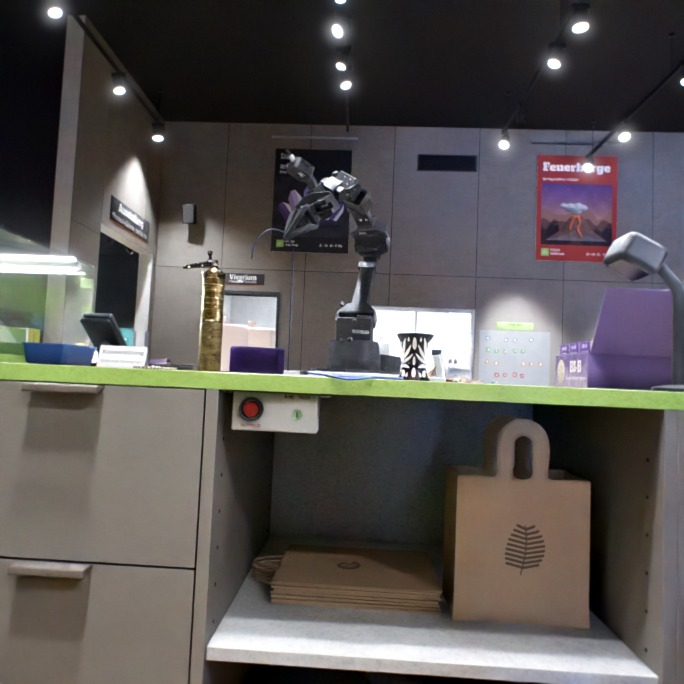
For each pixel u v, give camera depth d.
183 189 8.144
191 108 7.785
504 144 7.033
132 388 0.973
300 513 1.635
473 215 7.927
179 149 8.185
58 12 4.804
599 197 7.826
